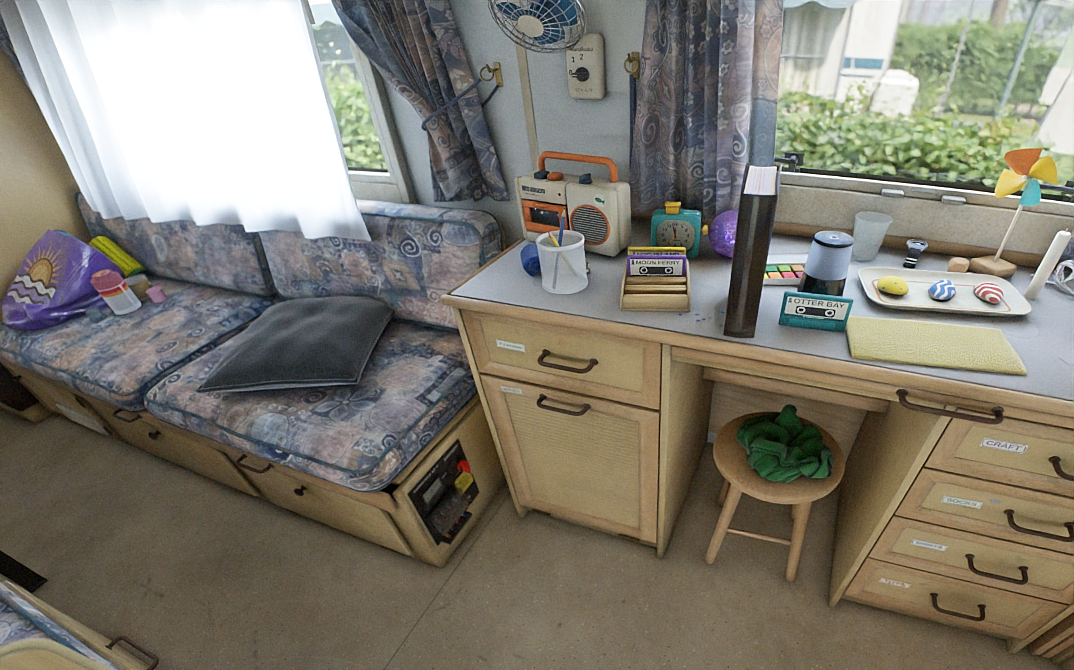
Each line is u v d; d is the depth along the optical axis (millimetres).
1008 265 914
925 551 965
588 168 1169
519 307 864
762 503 1455
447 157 1144
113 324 1489
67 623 883
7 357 1448
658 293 850
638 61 977
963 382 679
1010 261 976
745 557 1315
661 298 826
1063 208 880
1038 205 892
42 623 753
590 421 1045
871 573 1059
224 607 1203
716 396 1502
